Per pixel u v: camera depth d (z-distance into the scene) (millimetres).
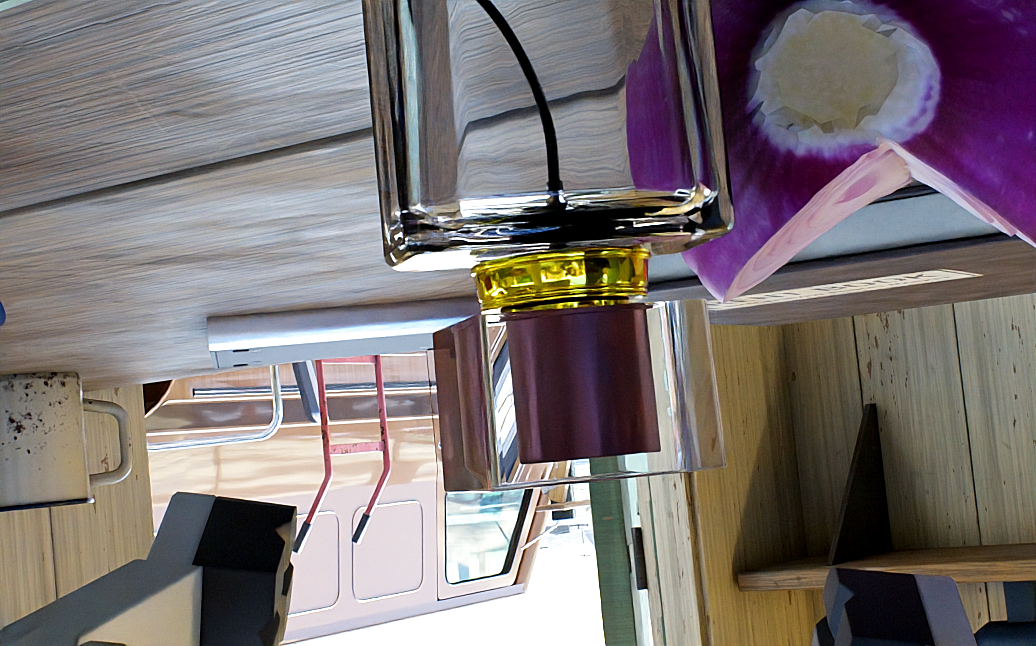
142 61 329
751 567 2293
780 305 803
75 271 630
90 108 365
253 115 388
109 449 1399
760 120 237
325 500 8065
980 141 237
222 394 7560
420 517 8662
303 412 7990
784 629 2350
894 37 232
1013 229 259
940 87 232
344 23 315
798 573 2186
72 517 1358
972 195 240
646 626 2335
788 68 236
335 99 379
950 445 2331
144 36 311
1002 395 2294
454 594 8888
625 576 2246
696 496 2198
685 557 2191
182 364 1174
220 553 198
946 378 2335
